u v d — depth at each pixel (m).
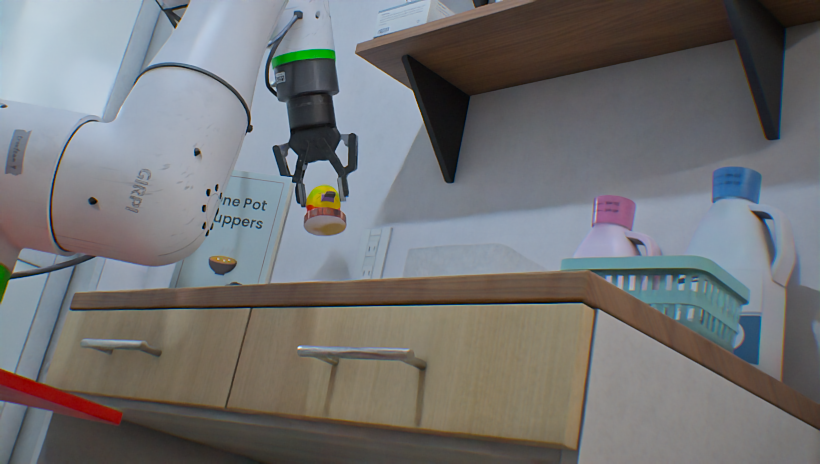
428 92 1.655
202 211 0.911
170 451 1.549
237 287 1.195
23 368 2.147
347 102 1.986
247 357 1.123
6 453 2.096
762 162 1.267
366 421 0.947
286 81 1.577
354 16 2.099
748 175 1.274
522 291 0.876
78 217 0.897
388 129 1.854
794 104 1.269
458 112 1.697
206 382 1.160
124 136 0.918
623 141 1.443
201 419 1.192
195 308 1.250
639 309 0.875
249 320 1.150
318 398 1.009
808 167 1.219
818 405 1.068
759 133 1.288
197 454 1.579
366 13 2.071
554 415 0.799
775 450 0.993
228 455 1.616
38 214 0.899
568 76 1.576
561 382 0.808
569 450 0.799
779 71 1.292
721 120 1.337
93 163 0.899
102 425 1.482
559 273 0.855
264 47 1.069
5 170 0.902
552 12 1.420
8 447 2.100
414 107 1.825
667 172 1.365
